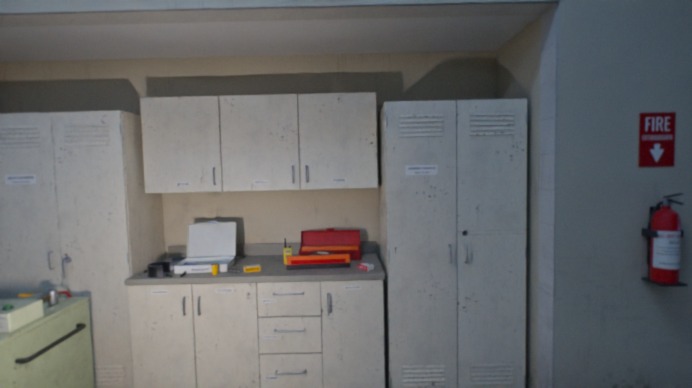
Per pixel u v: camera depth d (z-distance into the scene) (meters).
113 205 2.607
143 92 3.076
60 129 2.573
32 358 1.775
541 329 2.449
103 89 3.073
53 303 2.115
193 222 3.145
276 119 2.743
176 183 2.770
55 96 3.076
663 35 2.178
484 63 3.068
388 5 2.187
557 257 2.260
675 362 2.303
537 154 2.446
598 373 2.306
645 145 2.214
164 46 2.788
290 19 2.348
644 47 2.182
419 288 2.549
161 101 2.732
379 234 3.156
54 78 3.067
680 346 2.297
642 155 2.218
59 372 2.016
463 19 2.410
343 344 2.553
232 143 2.753
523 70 2.607
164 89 3.075
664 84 2.196
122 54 2.948
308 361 2.560
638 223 2.248
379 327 2.547
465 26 2.530
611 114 2.206
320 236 3.075
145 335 2.546
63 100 3.078
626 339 2.293
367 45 2.872
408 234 2.525
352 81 3.075
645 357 2.300
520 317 2.563
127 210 2.632
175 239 3.154
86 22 2.318
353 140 2.754
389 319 2.562
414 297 2.552
